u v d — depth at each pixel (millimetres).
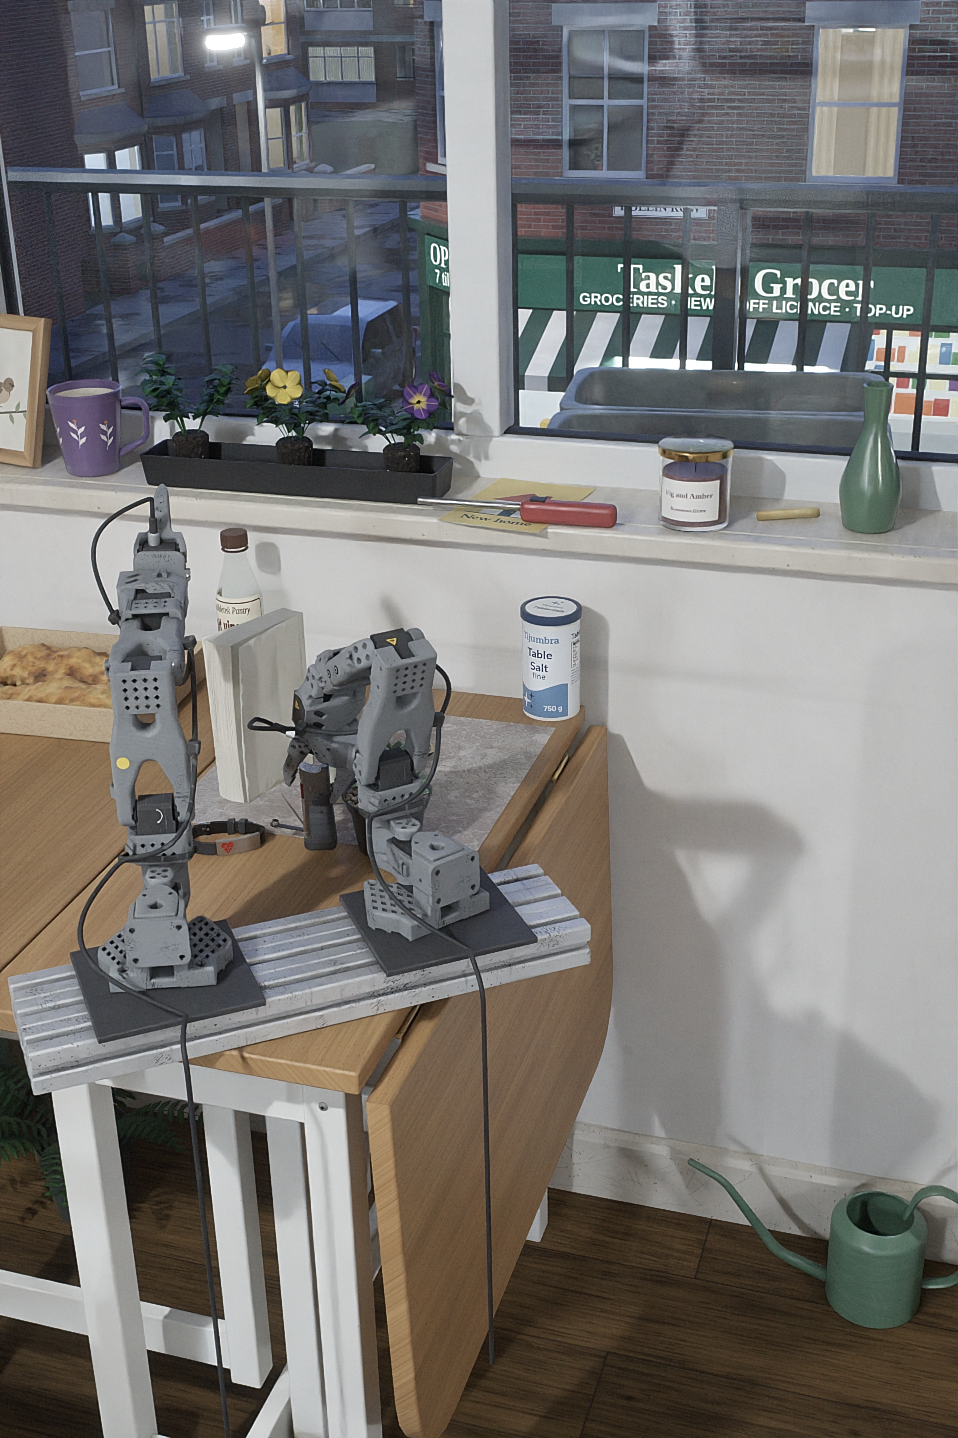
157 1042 1397
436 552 2041
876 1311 2106
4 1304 1884
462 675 2098
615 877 2150
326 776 1685
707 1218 2303
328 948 1492
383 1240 1452
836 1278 2126
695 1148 2275
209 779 1866
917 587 1883
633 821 2110
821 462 1991
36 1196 2370
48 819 1793
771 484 2019
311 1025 1438
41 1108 2295
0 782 1873
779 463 2006
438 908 1482
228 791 1816
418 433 2012
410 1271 1473
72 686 2016
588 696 2058
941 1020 2094
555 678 1960
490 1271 1535
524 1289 2191
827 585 1913
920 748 1958
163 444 2158
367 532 2019
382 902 1504
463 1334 1644
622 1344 2103
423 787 1491
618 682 2039
